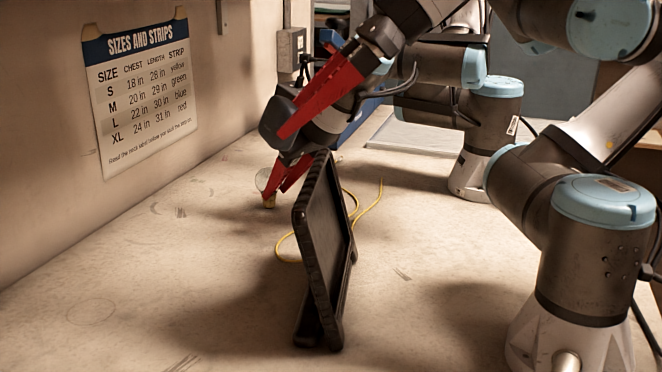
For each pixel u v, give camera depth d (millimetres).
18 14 685
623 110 611
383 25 522
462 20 795
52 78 749
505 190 638
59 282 732
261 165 1139
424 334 650
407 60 786
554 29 488
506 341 617
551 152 621
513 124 964
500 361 611
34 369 583
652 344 638
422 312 690
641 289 749
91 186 851
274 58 1437
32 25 707
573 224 516
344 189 1026
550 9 490
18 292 709
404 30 546
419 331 655
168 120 1018
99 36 821
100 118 847
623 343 549
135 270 763
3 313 669
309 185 619
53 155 770
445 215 944
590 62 2447
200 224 893
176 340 630
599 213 498
